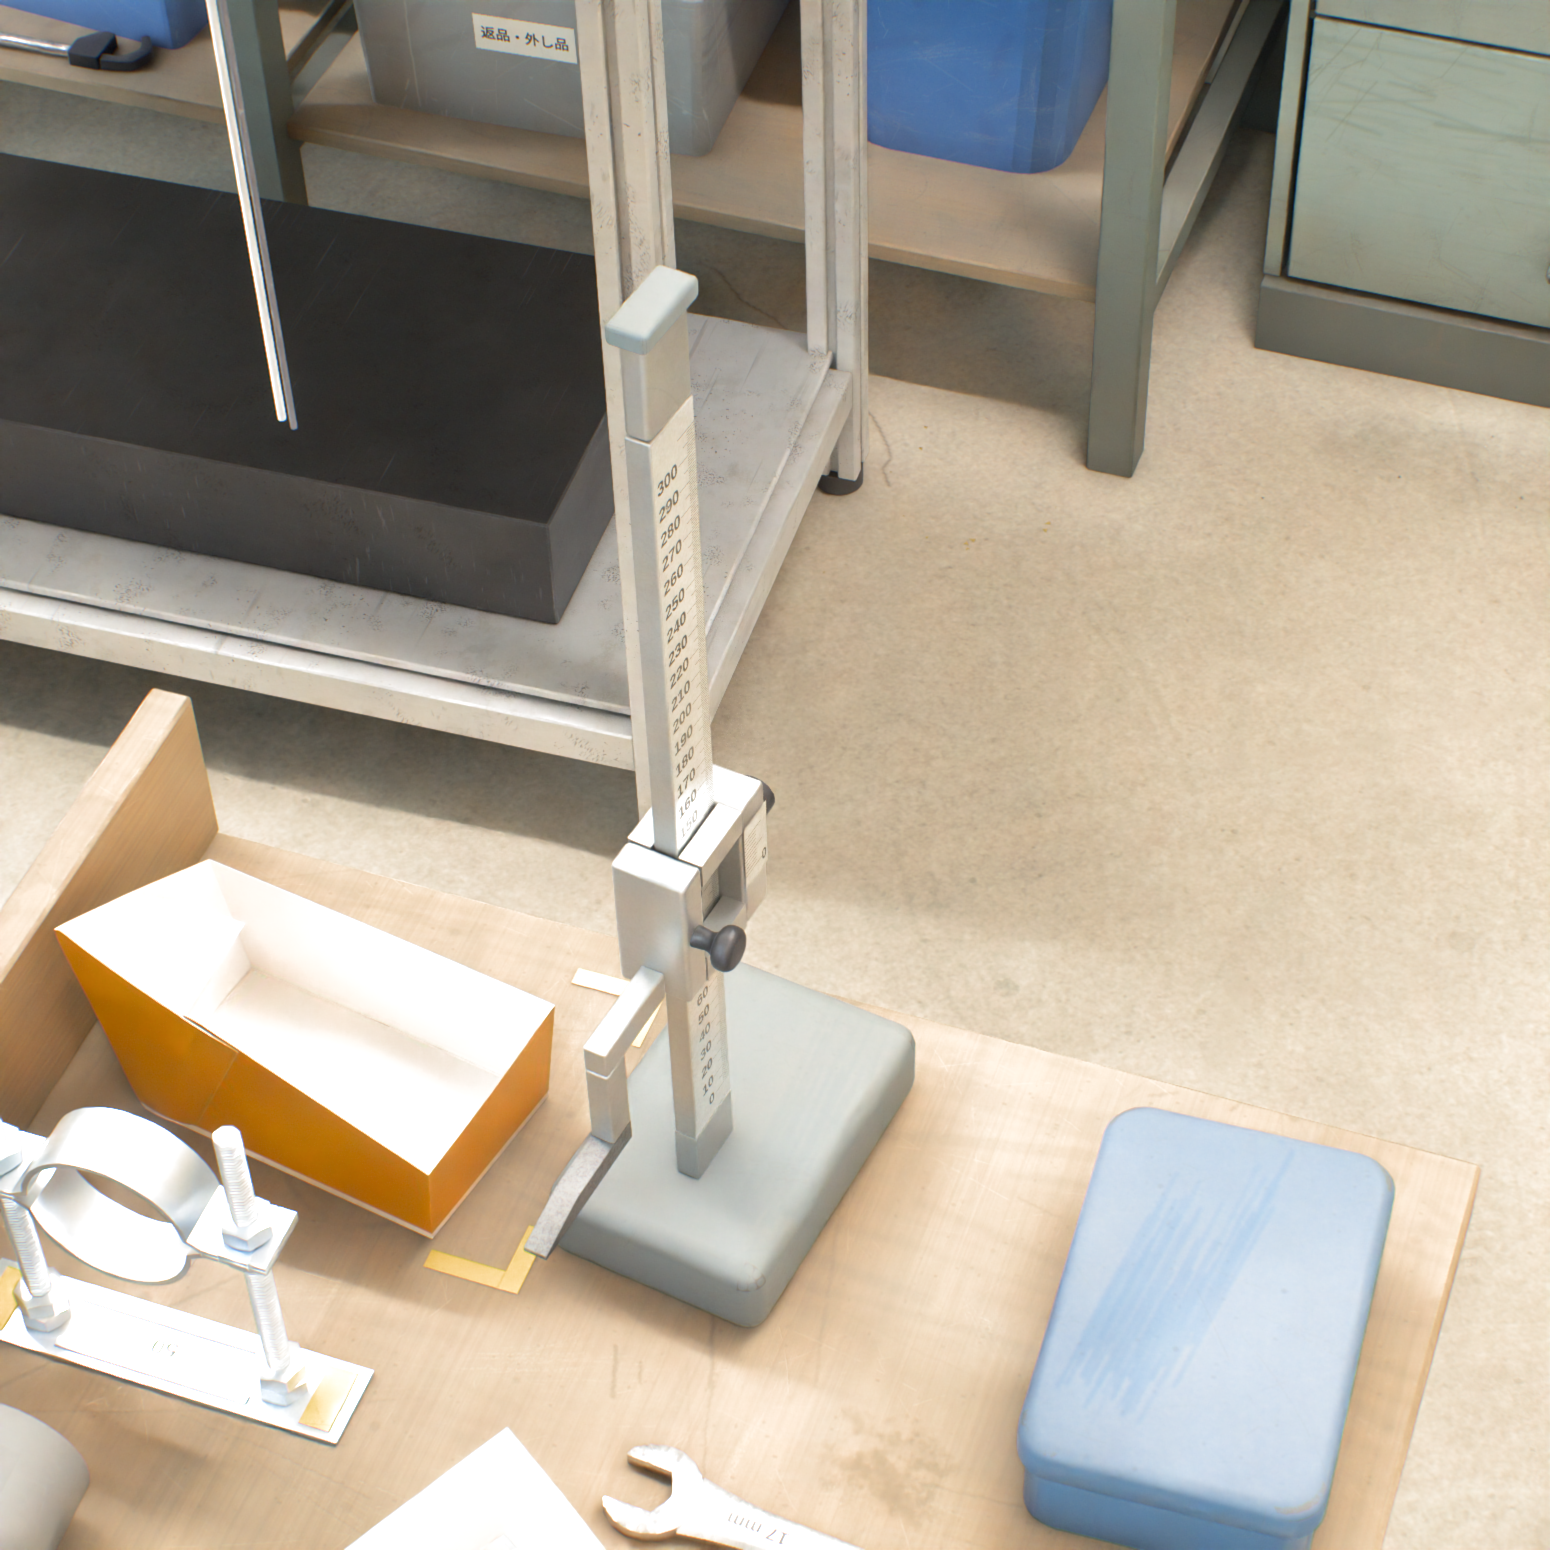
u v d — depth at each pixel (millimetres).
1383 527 2764
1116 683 2647
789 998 1285
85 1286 1242
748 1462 1186
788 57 2937
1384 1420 1192
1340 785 2566
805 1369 1212
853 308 2654
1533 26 2617
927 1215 1258
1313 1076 2373
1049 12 2678
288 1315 1234
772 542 2563
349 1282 1243
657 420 969
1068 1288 1169
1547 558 2734
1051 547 2757
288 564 2529
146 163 3151
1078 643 2679
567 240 3055
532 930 1360
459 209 3091
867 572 2742
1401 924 2468
